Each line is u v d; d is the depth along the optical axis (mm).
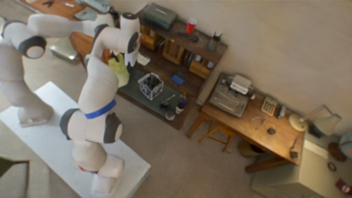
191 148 2076
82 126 616
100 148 693
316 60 1267
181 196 1809
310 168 1446
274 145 1467
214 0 1301
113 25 1178
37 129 1231
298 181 1378
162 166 1919
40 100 1166
